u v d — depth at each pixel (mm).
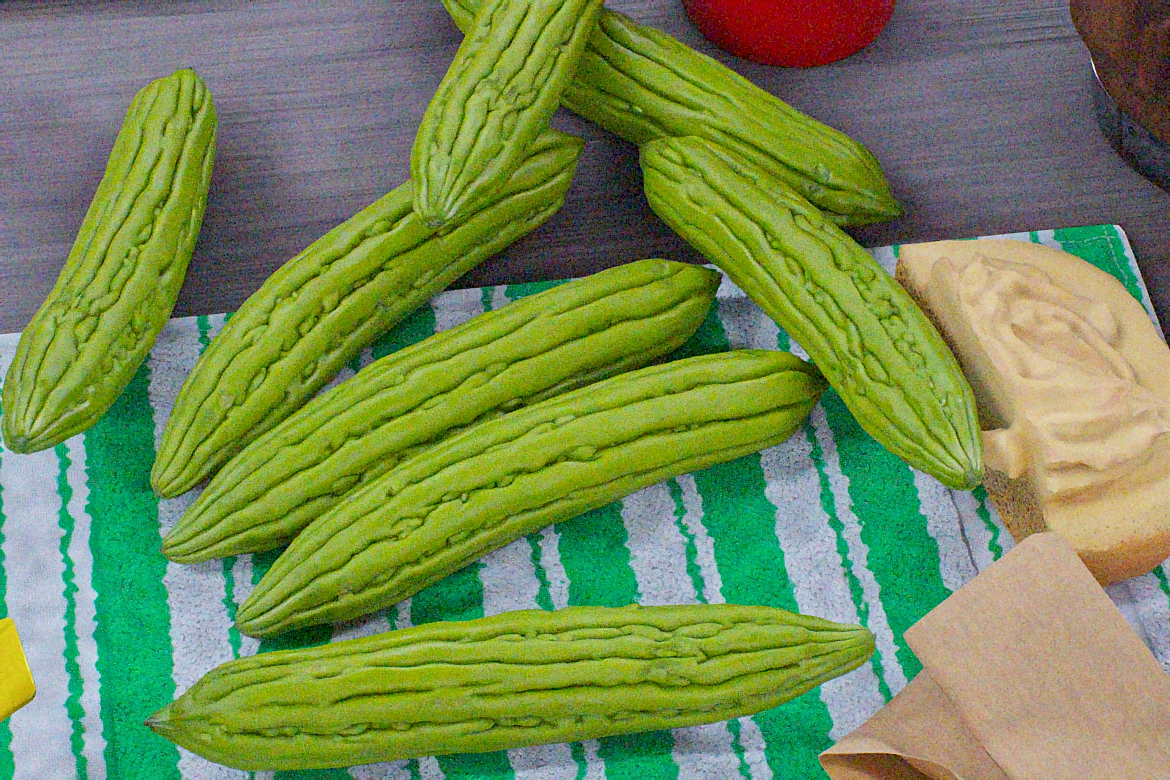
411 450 830
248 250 924
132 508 845
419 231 880
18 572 827
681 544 841
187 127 919
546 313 852
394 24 1001
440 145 859
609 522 846
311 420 826
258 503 817
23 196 938
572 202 943
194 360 885
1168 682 788
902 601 829
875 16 988
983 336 819
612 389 834
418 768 786
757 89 939
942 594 832
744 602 827
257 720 755
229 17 1000
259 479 818
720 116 928
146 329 860
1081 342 843
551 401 834
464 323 853
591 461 821
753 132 924
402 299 879
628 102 943
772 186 893
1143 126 939
